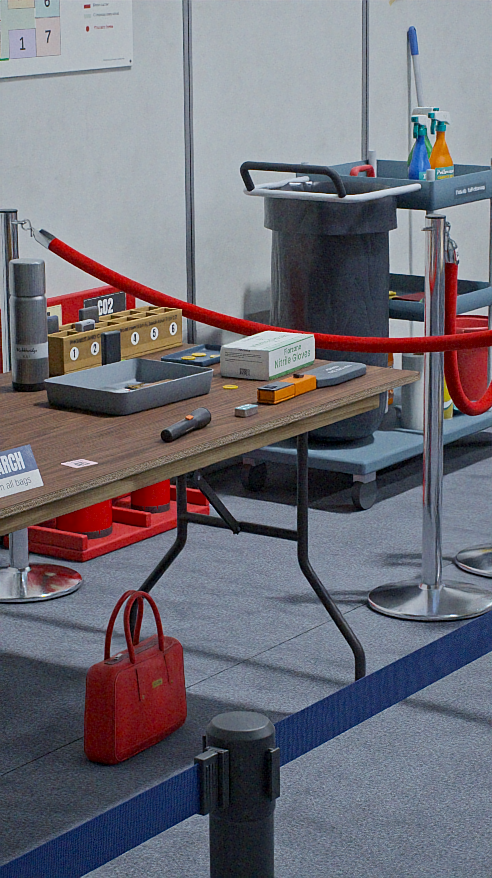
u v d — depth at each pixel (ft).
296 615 18.585
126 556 20.361
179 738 15.809
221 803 6.995
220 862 7.105
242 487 22.808
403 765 15.268
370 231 21.501
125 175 21.616
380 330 21.933
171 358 16.328
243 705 16.463
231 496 22.454
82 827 6.457
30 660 17.512
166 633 18.145
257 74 23.235
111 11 21.093
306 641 17.912
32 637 18.075
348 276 21.589
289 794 14.779
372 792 14.801
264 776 7.036
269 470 23.505
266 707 16.417
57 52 20.521
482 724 16.033
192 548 20.602
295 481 23.033
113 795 14.789
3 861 13.768
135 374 15.587
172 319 16.791
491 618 8.413
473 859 13.735
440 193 22.100
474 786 14.889
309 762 15.337
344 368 15.663
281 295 21.923
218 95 22.713
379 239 21.683
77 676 17.130
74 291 21.189
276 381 15.065
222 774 6.970
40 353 15.272
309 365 16.115
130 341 16.397
